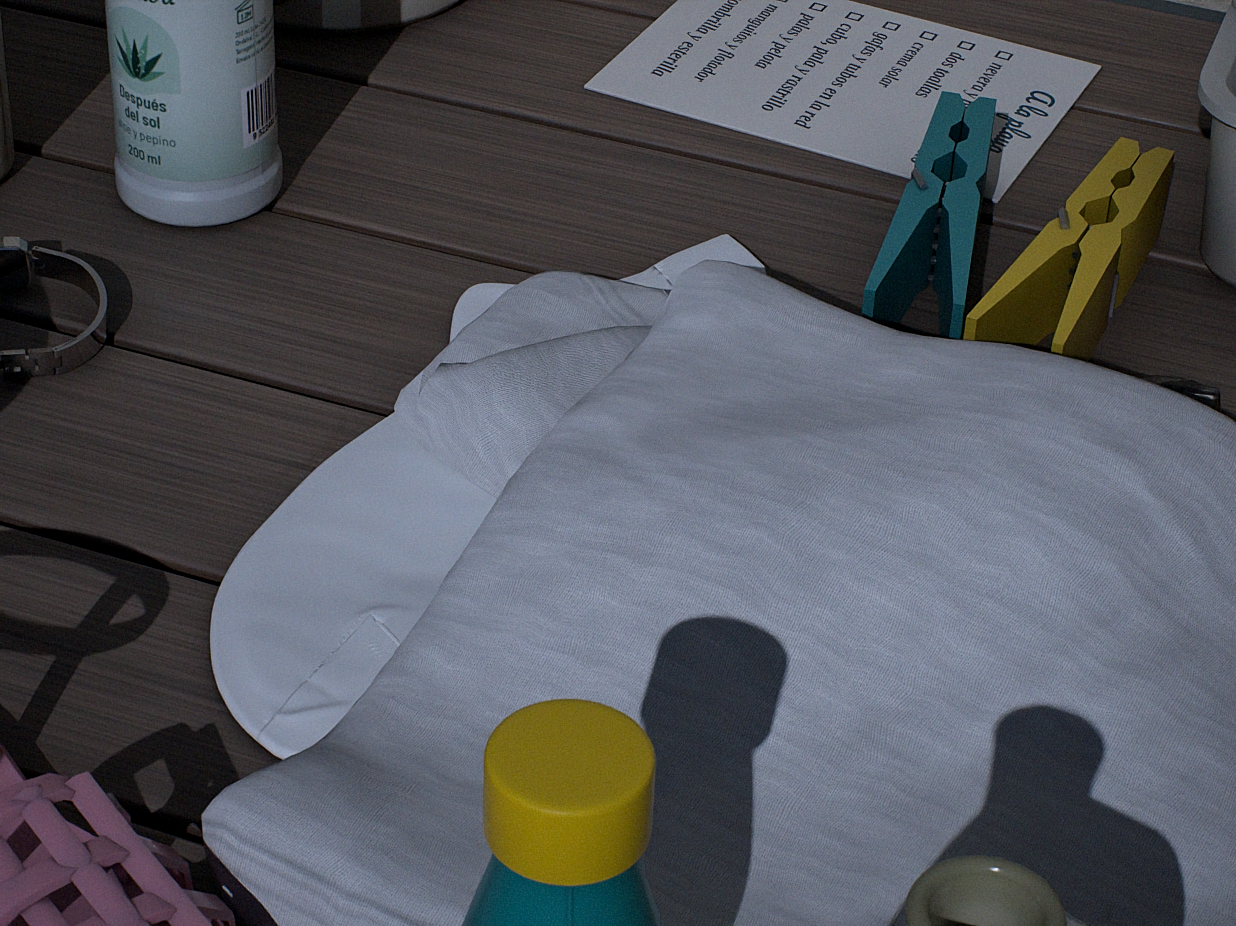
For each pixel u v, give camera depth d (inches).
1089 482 26.35
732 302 29.19
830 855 24.01
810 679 25.29
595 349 29.27
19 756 25.46
